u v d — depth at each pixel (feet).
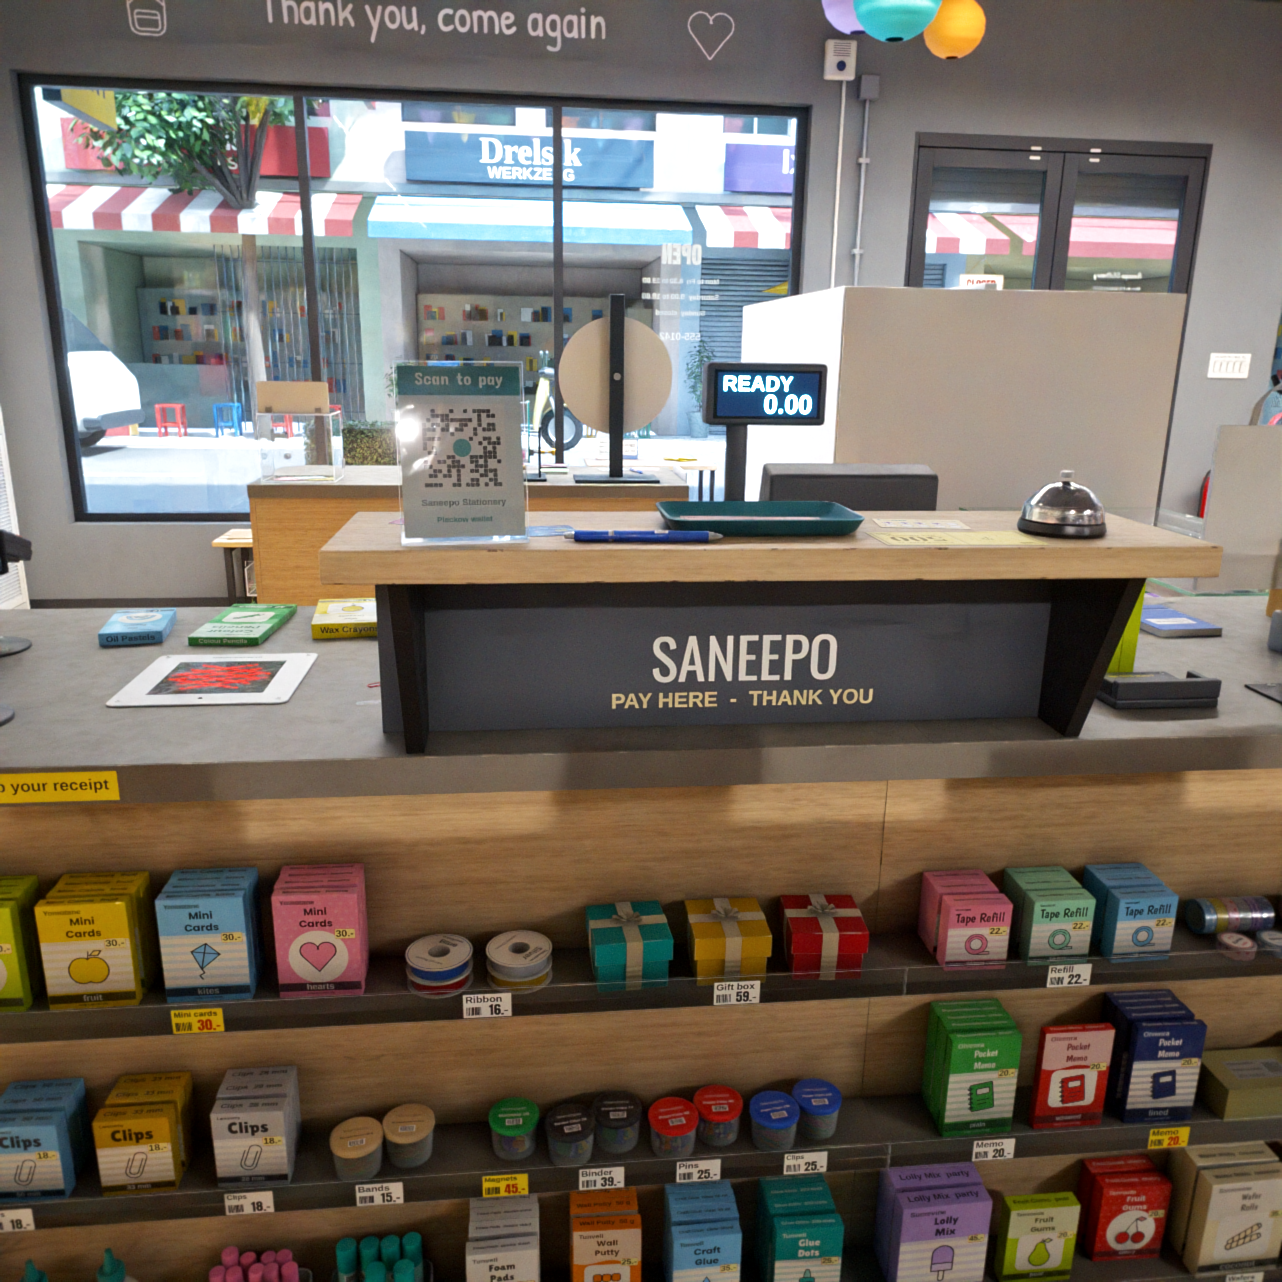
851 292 9.048
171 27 14.779
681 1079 4.401
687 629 3.702
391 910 4.047
